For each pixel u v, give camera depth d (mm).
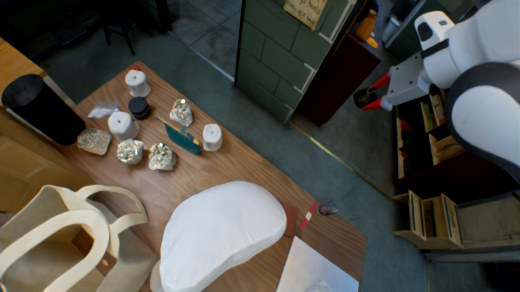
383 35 3652
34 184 294
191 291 293
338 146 1848
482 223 1179
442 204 1363
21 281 222
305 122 1856
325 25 976
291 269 524
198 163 595
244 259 363
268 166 673
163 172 546
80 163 475
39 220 287
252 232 384
